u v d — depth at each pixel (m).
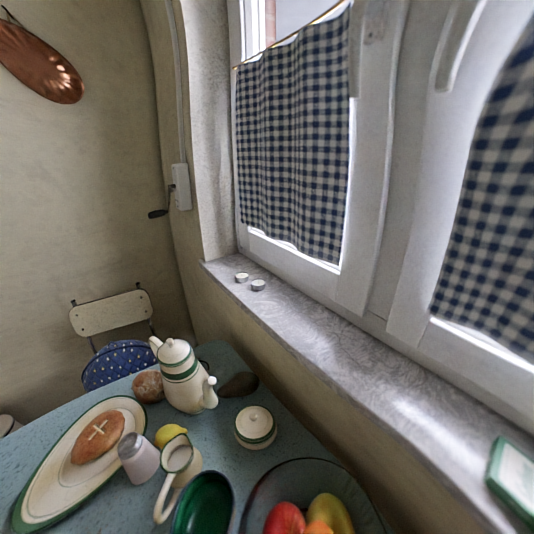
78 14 0.639
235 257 0.804
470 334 0.284
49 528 0.339
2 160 0.634
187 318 1.322
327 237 0.444
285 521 0.273
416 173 0.307
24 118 0.632
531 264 0.203
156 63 0.735
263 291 0.617
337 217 0.416
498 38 0.191
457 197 0.253
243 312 0.625
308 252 0.484
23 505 0.352
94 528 0.330
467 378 0.289
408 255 0.334
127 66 0.730
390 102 0.283
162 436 0.398
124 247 0.978
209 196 0.703
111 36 0.683
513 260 0.213
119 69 0.720
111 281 0.981
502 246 0.216
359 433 0.364
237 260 0.783
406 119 0.290
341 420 0.399
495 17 0.191
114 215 0.906
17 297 0.753
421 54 0.246
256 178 0.585
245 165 0.589
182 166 0.664
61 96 0.643
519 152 0.183
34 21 0.606
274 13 0.598
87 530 0.330
